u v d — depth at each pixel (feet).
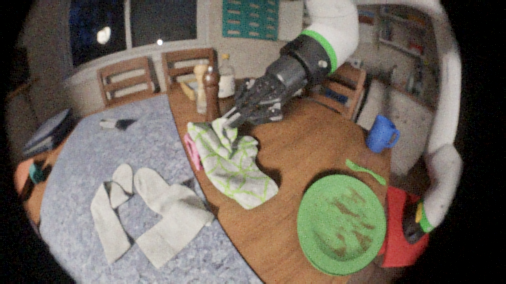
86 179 0.528
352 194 0.549
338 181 0.640
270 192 0.624
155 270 0.244
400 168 2.180
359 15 3.193
